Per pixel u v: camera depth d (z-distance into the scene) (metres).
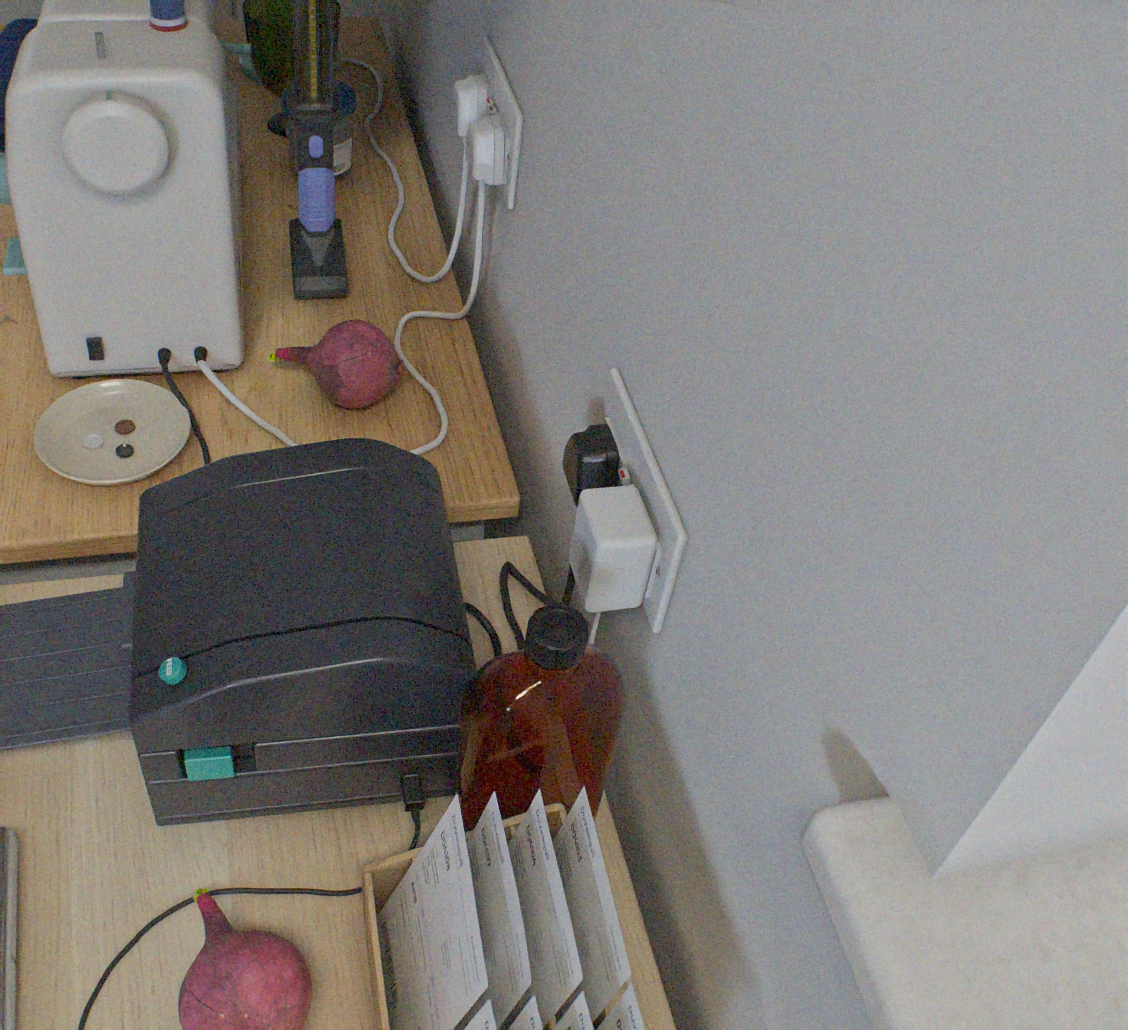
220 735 0.677
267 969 0.618
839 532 0.480
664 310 0.655
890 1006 0.399
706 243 0.588
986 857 0.430
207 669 0.657
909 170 0.404
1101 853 0.447
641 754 0.773
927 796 0.430
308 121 1.010
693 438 0.631
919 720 0.432
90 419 0.967
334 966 0.694
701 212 0.590
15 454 0.936
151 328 0.969
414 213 1.243
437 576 0.726
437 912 0.623
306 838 0.749
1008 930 0.420
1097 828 0.438
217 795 0.721
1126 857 0.446
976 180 0.367
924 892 0.427
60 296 0.929
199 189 0.888
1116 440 0.317
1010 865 0.439
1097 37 0.307
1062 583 0.345
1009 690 0.376
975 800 0.400
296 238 1.123
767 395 0.536
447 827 0.625
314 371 0.994
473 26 1.073
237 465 0.759
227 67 1.426
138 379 1.015
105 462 0.935
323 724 0.689
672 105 0.614
